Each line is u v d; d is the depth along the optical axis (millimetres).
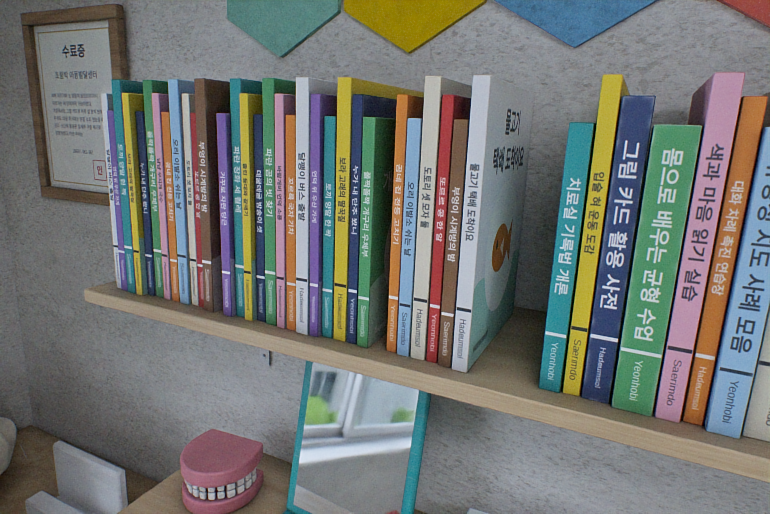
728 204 369
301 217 527
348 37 706
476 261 456
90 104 940
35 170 1071
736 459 373
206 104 556
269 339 550
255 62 780
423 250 479
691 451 386
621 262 407
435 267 477
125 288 674
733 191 366
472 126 433
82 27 912
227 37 794
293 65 752
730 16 519
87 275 1061
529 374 481
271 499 811
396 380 489
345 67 716
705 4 526
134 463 1112
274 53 762
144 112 609
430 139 456
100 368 1102
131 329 1031
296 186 522
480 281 478
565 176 412
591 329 426
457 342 477
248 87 547
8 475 1068
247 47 781
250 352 899
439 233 469
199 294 622
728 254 374
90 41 909
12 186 1118
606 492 667
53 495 1016
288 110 522
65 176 1012
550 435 686
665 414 410
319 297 540
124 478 901
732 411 386
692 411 405
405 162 475
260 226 561
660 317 398
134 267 657
